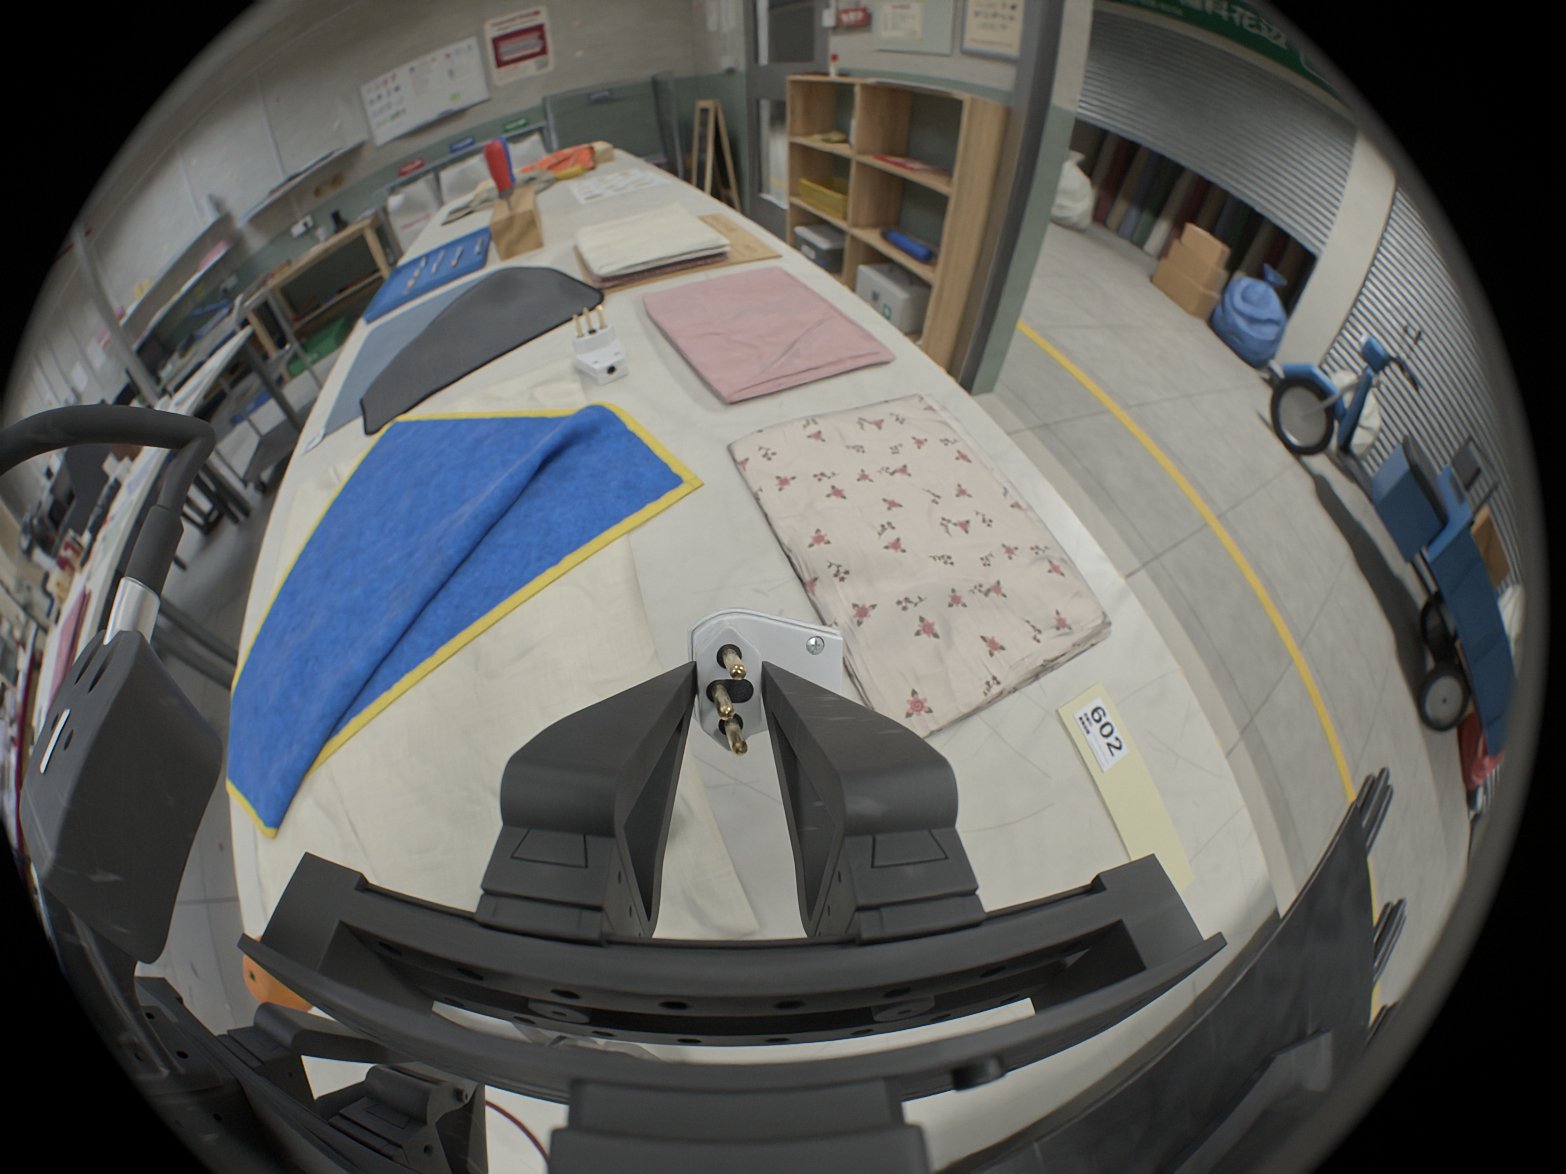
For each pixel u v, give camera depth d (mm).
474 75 1362
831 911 73
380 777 201
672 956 52
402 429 339
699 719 135
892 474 286
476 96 1516
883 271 1411
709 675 134
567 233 579
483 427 325
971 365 1406
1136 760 198
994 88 672
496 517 272
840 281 1654
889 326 385
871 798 69
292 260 1689
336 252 1894
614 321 401
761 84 1511
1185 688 216
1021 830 189
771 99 1533
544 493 288
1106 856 178
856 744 82
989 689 215
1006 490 281
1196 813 181
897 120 990
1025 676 219
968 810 196
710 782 207
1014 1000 66
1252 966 103
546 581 255
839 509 268
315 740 198
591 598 252
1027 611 233
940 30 622
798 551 259
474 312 415
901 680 219
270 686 217
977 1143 111
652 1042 62
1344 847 115
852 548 254
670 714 106
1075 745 206
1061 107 590
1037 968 65
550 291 449
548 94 1750
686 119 2235
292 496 318
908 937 56
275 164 980
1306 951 93
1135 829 181
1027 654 222
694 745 215
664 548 268
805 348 346
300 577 266
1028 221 919
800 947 57
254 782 186
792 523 268
